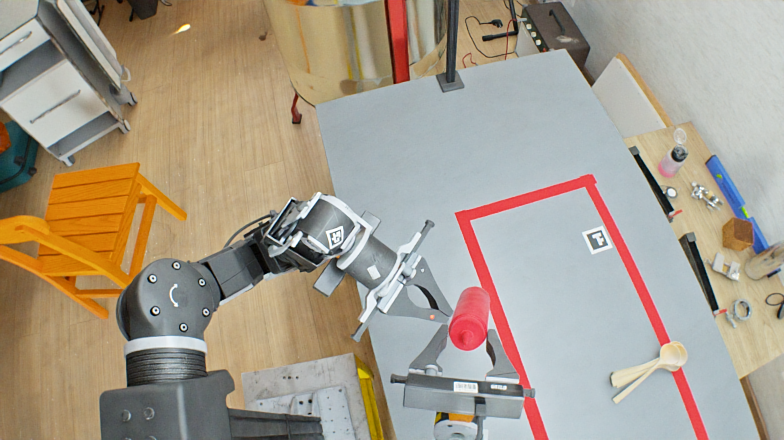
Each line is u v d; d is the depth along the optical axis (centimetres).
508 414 43.3
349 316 168.3
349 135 109.9
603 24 181.9
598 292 88.0
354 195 102.2
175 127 217.3
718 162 129.3
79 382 160.5
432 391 44.1
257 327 168.4
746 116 117.8
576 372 81.3
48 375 162.0
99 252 138.7
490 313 88.1
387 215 99.4
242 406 154.9
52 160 216.6
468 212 98.3
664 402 76.5
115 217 142.9
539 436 76.5
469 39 229.4
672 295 86.1
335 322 167.6
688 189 131.5
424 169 104.0
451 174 102.9
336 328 166.6
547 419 77.8
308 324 167.9
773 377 123.7
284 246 51.7
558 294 88.6
